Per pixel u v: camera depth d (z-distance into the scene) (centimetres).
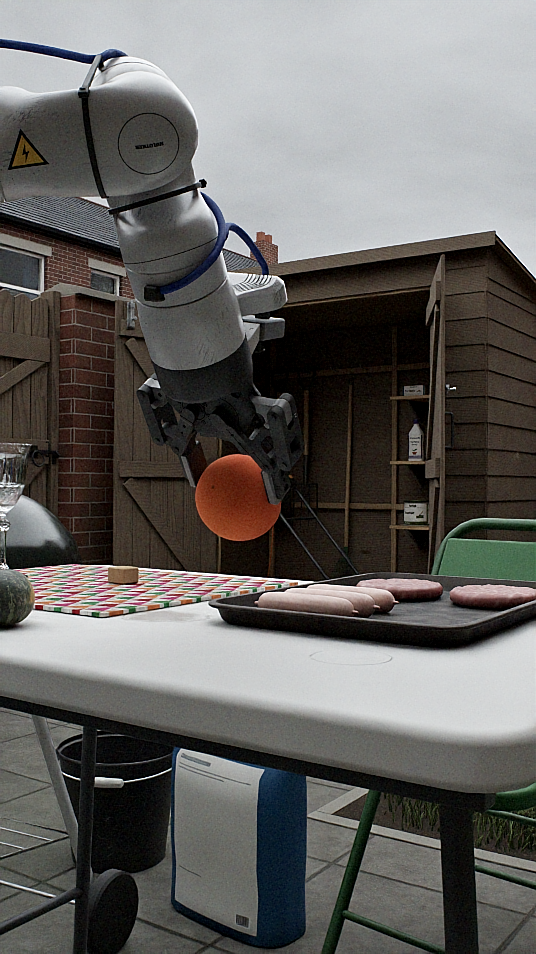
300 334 574.1
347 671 63.7
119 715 61.9
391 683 59.9
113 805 191.9
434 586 101.0
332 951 145.3
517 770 48.1
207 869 171.1
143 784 193.5
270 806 162.8
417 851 207.6
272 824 162.8
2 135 53.7
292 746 53.9
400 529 533.6
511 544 161.4
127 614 90.5
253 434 73.3
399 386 534.8
